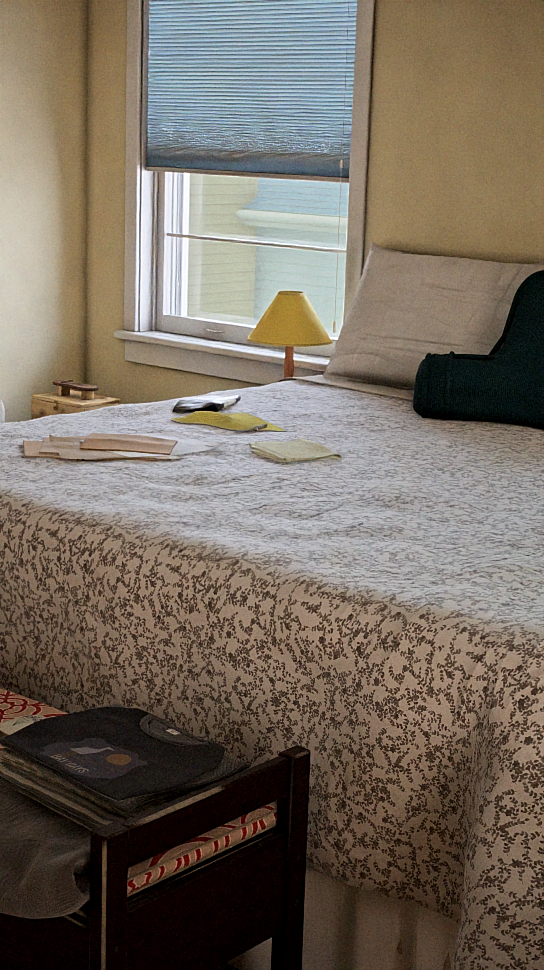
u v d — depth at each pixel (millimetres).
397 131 4857
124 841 2173
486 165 4659
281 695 2610
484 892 2207
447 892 2444
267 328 5016
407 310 4523
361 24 4866
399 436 3856
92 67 5722
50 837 2307
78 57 5703
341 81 4999
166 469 3404
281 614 2592
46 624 3007
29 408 5817
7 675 3097
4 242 5592
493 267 4435
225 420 3925
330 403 4292
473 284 4429
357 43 4887
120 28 5596
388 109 4867
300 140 5149
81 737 2494
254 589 2645
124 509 3006
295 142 5161
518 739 2257
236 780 2353
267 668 2620
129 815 2293
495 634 2371
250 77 5247
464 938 2226
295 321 5001
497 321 4358
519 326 4097
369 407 4255
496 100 4603
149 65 5555
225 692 2687
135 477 3308
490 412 4056
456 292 4450
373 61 4878
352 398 4398
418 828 2449
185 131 5493
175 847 2328
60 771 2354
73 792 2357
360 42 4878
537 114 4519
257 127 5264
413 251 4884
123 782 2332
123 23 5582
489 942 2178
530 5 4482
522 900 2175
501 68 4576
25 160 5600
